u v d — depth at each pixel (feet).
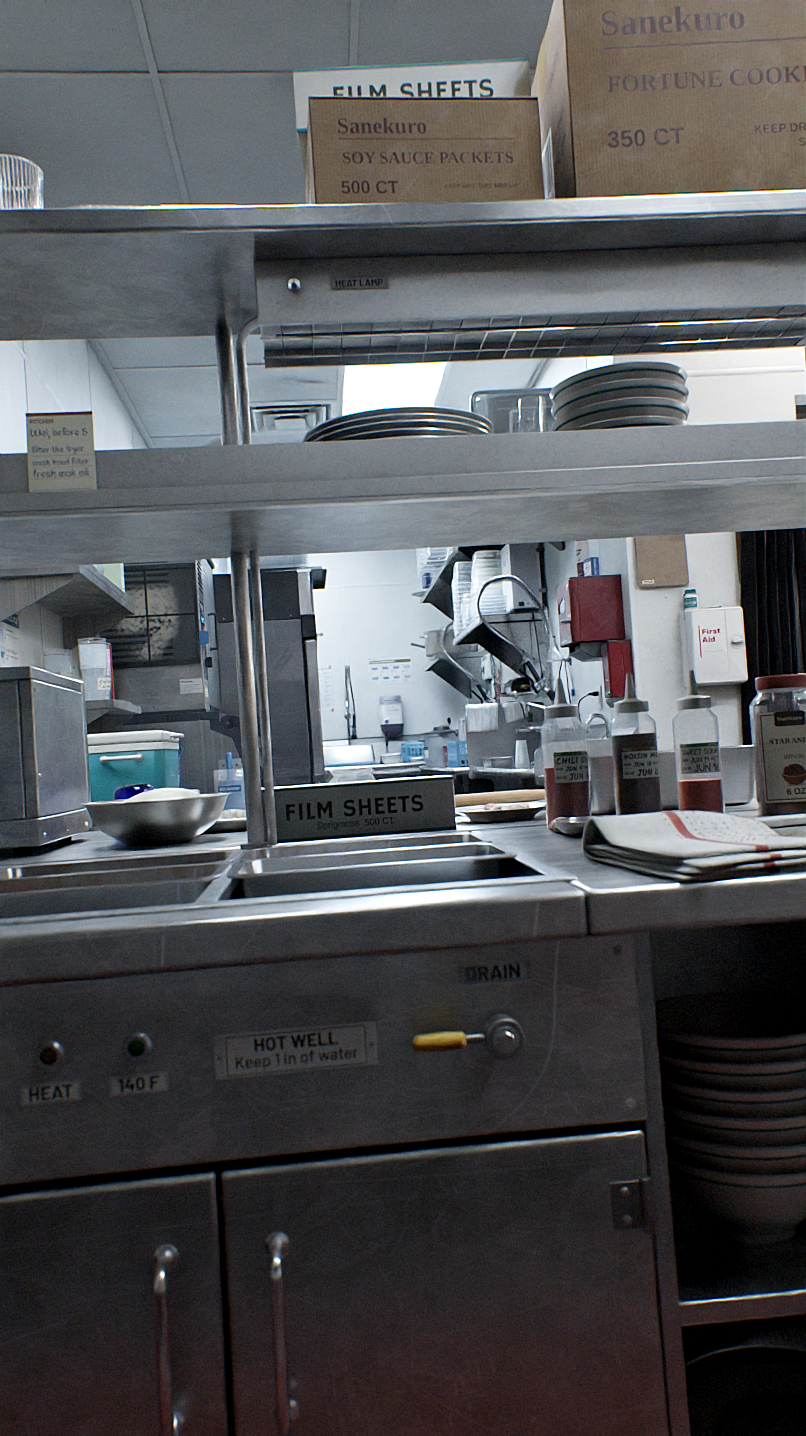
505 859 3.973
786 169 4.593
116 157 12.463
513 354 5.217
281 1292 2.812
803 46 4.614
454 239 4.556
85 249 4.444
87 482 4.236
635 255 4.753
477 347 5.203
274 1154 2.945
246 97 11.514
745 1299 3.152
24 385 13.273
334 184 4.544
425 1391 2.955
